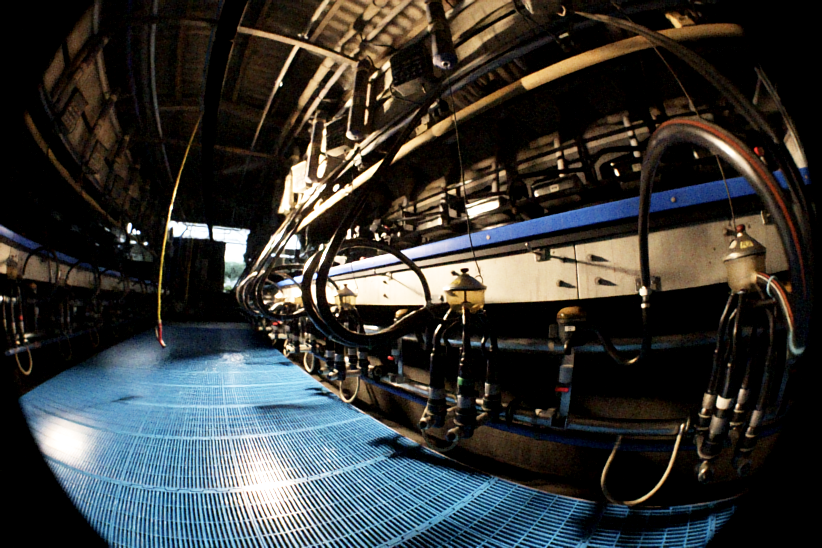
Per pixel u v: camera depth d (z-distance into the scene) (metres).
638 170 1.351
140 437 0.519
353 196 4.525
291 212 2.790
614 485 0.509
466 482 0.689
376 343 0.556
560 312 0.669
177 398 1.074
